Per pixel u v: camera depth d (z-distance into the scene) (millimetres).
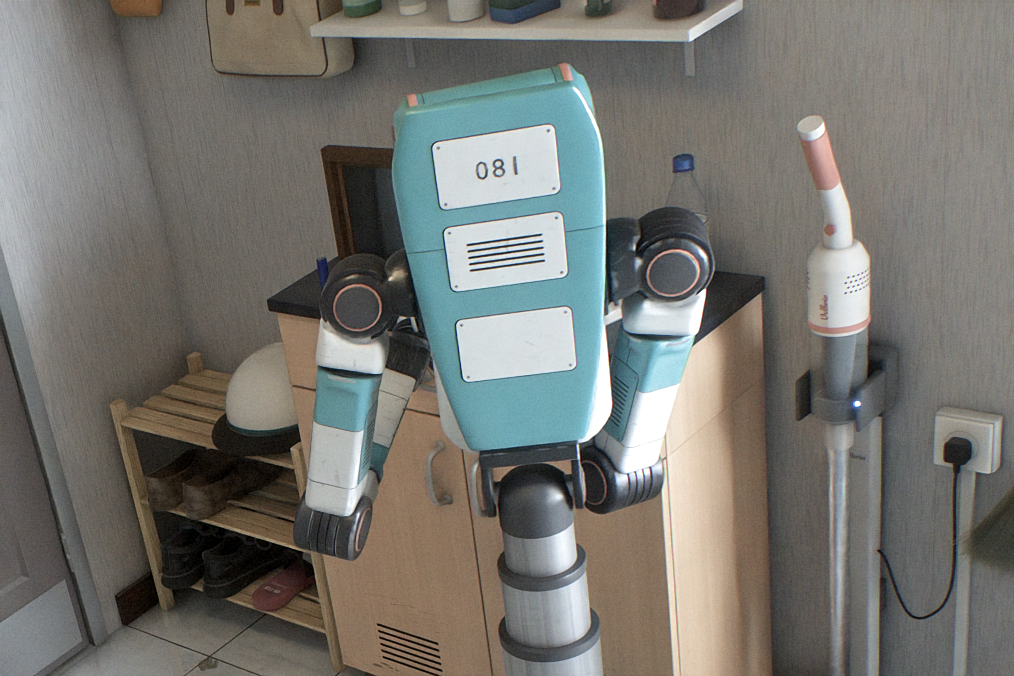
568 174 2007
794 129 2525
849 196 2517
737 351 2683
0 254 3394
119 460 3779
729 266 2725
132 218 3624
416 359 2533
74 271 3551
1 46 3281
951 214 2420
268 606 3618
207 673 3670
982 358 2497
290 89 3214
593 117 1968
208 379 3754
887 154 2443
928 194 2429
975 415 2534
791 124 2525
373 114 3098
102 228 3574
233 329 3697
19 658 3723
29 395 3538
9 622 3676
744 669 2991
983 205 2381
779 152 2562
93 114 3480
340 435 2300
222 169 3462
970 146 2352
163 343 3781
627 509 2702
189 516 3629
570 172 2005
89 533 3772
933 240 2459
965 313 2481
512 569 2346
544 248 2067
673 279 2090
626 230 2101
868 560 2754
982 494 2610
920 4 2302
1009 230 2372
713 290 2664
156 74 3459
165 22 3363
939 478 2649
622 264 2094
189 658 3736
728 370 2679
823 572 2899
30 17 3311
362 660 3416
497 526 2936
